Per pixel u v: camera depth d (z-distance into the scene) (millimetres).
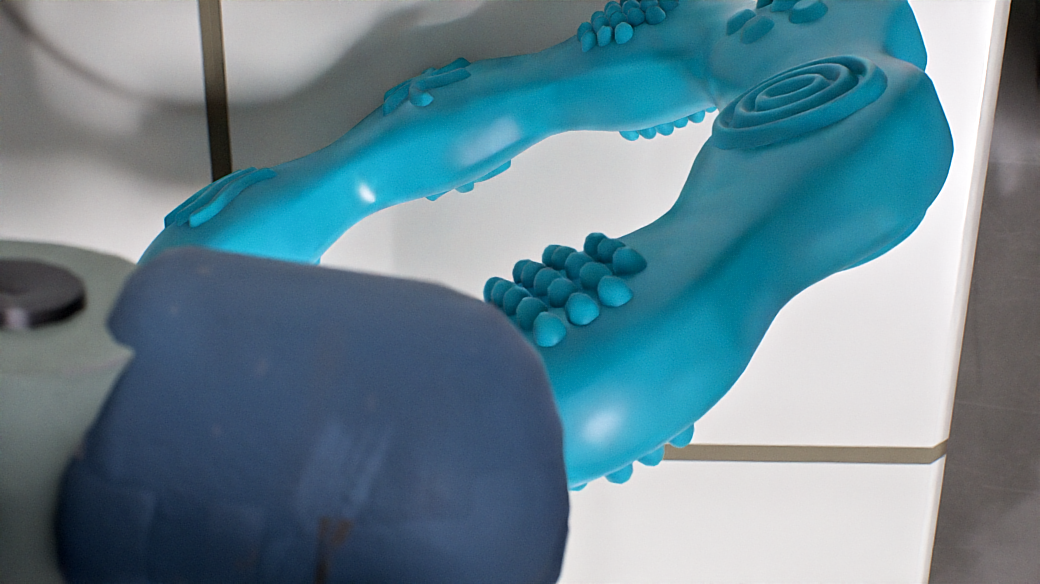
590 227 196
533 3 184
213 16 185
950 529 1199
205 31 186
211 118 191
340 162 174
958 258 198
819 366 205
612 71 160
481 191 194
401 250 198
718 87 141
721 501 213
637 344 96
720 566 218
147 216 196
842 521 215
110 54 187
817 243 108
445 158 172
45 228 197
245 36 186
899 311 201
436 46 187
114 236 197
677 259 102
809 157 109
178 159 193
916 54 135
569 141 192
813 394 206
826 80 116
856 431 209
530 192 195
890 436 209
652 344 97
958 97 189
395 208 196
